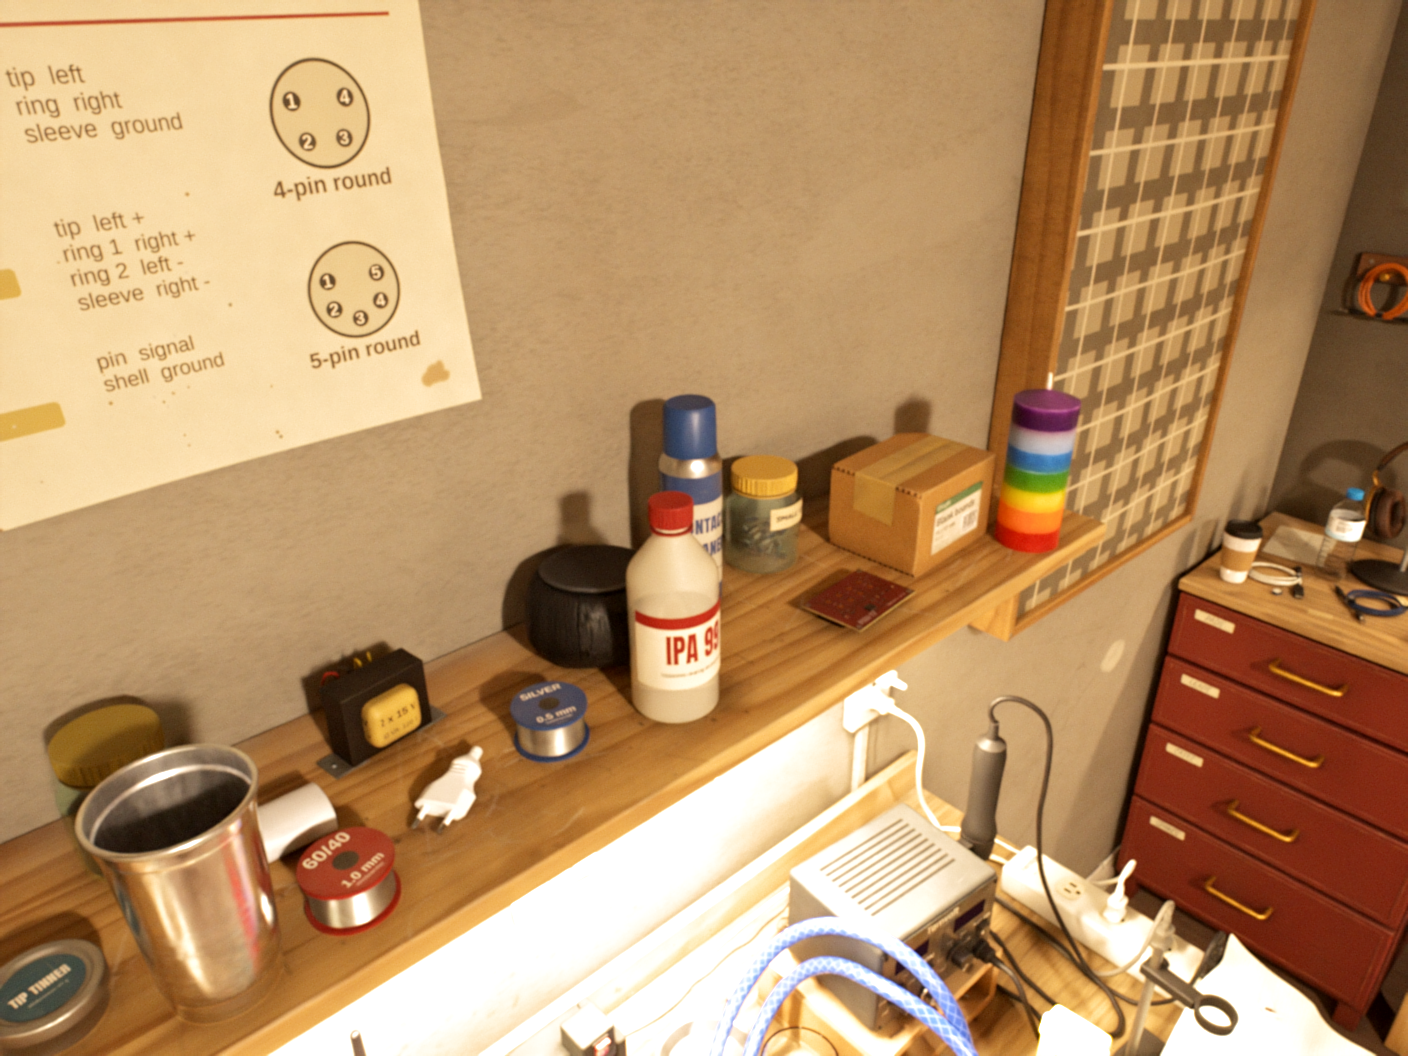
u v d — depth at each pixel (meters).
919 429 1.174
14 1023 0.492
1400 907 1.779
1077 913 1.165
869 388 1.083
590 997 1.063
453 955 0.943
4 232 0.530
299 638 0.727
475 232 0.714
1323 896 1.884
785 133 0.880
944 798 1.561
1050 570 0.961
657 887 1.127
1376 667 1.686
